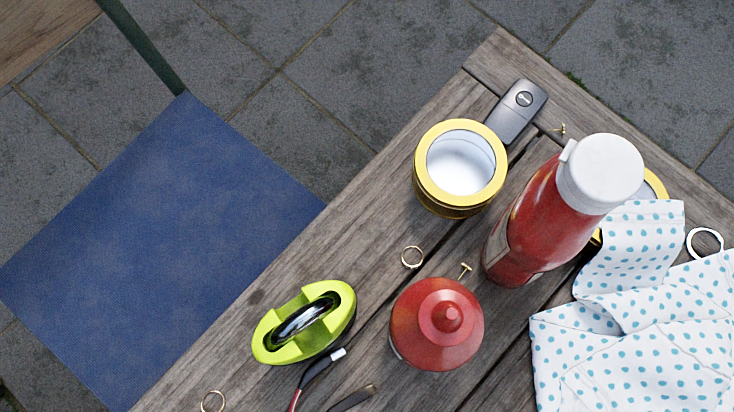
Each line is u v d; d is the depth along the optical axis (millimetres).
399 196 507
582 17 1393
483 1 1406
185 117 789
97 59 1376
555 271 488
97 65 1371
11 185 1295
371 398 463
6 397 1174
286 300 484
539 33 1381
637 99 1335
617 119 524
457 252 493
